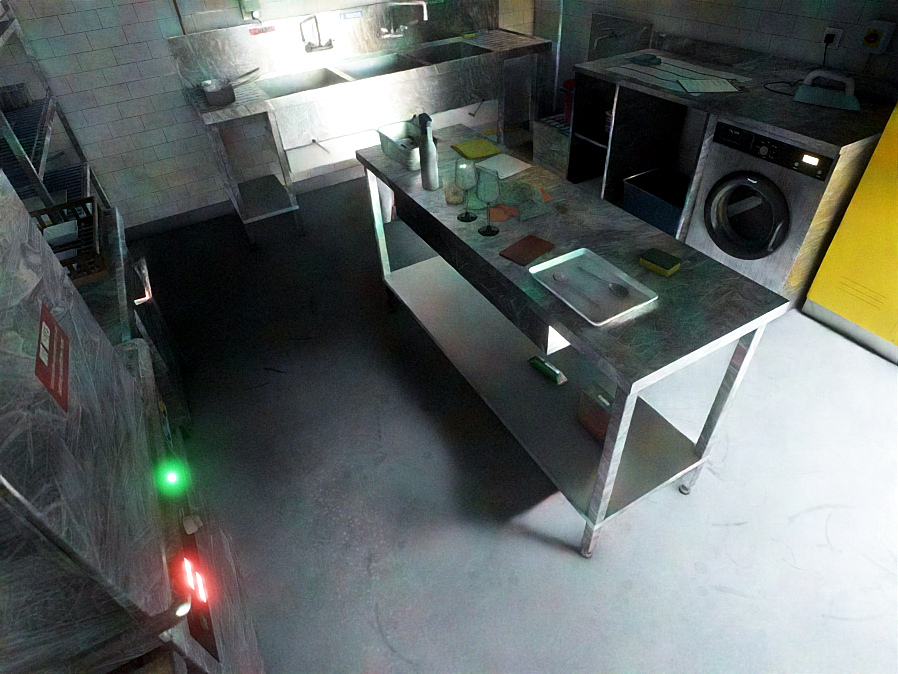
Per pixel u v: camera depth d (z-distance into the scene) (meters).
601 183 3.652
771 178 2.395
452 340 2.313
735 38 2.873
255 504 2.003
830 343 2.474
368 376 2.500
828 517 1.814
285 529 1.915
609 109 3.442
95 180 3.318
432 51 3.812
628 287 1.414
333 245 3.462
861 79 2.400
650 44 3.368
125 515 0.829
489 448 2.137
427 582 1.736
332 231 3.608
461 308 2.484
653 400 2.276
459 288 2.609
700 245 2.880
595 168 3.681
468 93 3.590
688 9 3.052
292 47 3.486
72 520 0.644
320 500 2.000
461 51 3.913
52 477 0.638
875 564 1.679
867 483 1.903
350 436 2.229
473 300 2.526
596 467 1.769
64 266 1.619
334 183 4.201
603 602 1.651
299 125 3.162
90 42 2.977
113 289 1.647
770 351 2.459
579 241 1.614
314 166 3.357
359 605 1.692
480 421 2.248
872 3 2.276
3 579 0.597
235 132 3.631
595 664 1.520
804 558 1.712
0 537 0.565
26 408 0.643
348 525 1.913
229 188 3.729
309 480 2.072
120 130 3.290
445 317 2.439
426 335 2.703
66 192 2.831
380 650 1.585
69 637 0.703
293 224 3.724
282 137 3.152
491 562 1.775
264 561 1.825
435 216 1.795
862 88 2.409
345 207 3.876
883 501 1.844
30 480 0.583
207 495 2.046
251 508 1.990
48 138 2.428
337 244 3.469
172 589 0.759
